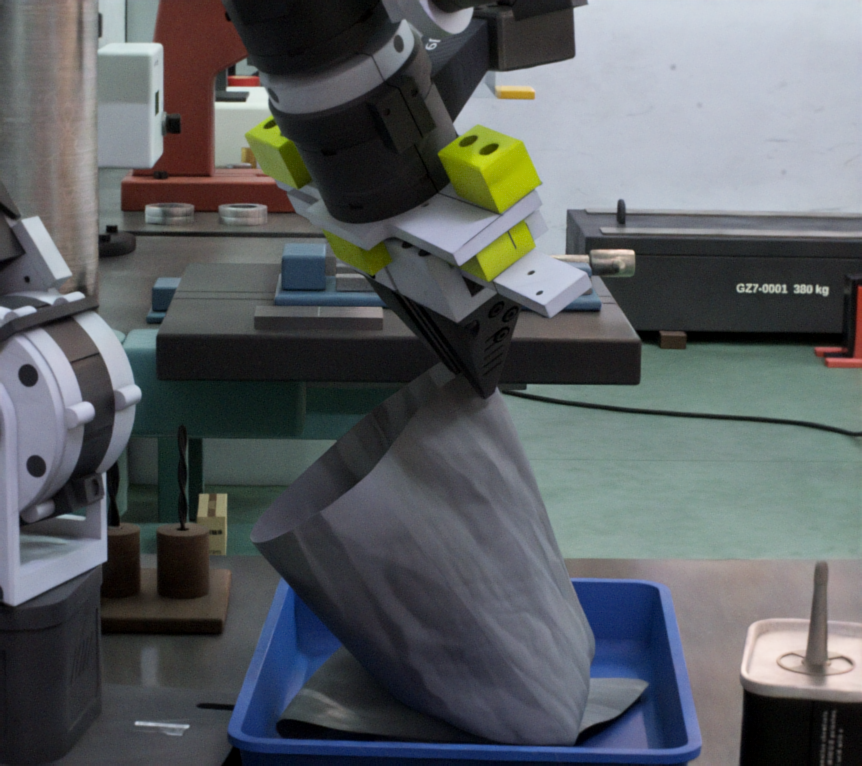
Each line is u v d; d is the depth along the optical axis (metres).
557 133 7.612
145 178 3.108
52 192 1.591
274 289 1.673
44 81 1.575
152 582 1.216
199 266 1.772
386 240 0.917
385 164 0.895
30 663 0.941
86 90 1.596
